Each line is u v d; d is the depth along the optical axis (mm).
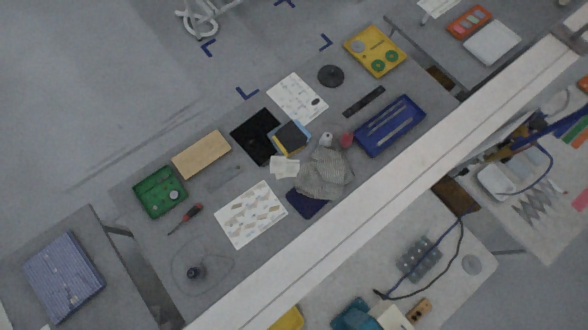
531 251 1371
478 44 1844
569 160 1524
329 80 1722
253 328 294
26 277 1364
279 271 312
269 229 1453
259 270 312
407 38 1875
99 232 1436
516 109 381
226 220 1464
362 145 1587
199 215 1470
